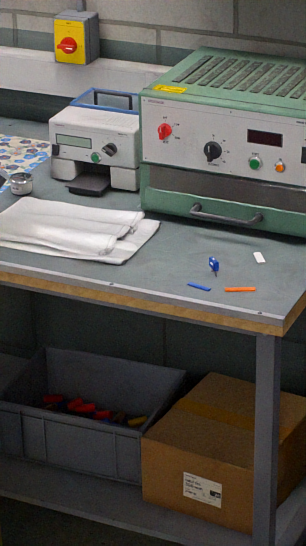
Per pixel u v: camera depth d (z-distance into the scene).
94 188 3.261
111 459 3.468
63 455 3.521
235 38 3.360
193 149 3.046
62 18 3.448
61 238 3.048
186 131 3.034
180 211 3.109
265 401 2.890
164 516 3.362
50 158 3.478
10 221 3.112
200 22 3.380
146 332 3.852
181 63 3.209
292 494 3.427
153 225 3.095
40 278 2.945
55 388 3.805
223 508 3.292
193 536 3.290
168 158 3.082
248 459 3.240
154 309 2.857
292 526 3.313
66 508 3.405
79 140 3.275
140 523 3.340
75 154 3.297
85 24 3.430
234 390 3.506
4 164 3.448
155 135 3.071
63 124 3.275
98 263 2.968
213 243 3.039
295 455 3.396
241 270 2.924
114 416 3.742
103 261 2.961
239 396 3.480
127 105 3.567
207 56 3.241
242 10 3.320
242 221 3.002
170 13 3.403
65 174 3.334
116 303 2.892
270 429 2.915
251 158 2.990
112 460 3.468
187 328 3.788
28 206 3.199
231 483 3.247
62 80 3.557
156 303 2.849
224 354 3.773
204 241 3.048
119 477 3.484
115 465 3.464
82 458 3.502
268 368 2.851
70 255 2.992
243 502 3.252
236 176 3.031
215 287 2.861
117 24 3.478
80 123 3.260
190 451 3.275
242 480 3.225
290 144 2.942
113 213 3.147
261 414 2.908
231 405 3.445
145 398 3.706
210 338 3.770
